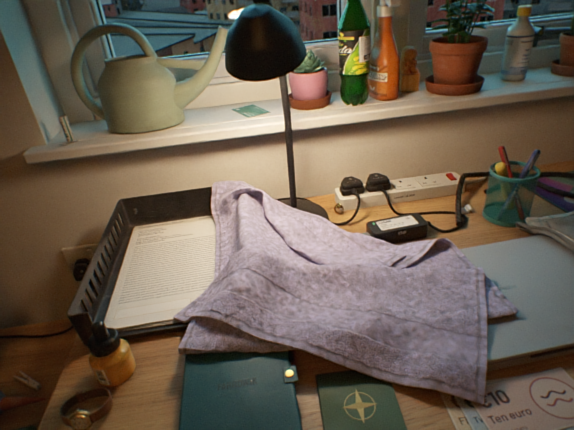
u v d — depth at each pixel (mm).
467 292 586
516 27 901
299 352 561
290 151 802
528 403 469
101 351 515
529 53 920
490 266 649
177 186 916
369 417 468
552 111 957
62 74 898
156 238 821
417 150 957
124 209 868
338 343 524
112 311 648
